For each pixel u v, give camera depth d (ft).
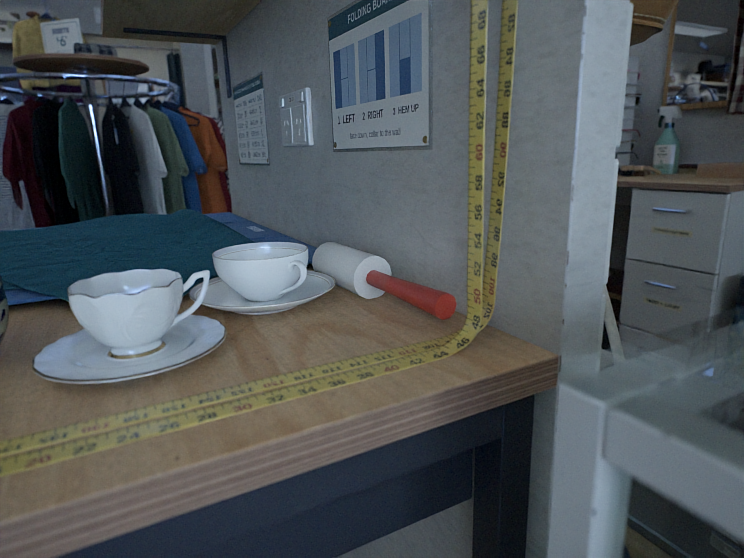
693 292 5.015
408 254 1.677
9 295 1.629
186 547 0.823
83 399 1.000
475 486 1.264
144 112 6.434
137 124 6.600
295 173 2.535
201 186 7.606
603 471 0.611
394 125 1.622
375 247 1.880
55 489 0.729
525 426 1.170
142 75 18.535
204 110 15.876
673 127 6.278
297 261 1.447
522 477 1.205
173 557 0.816
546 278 1.152
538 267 1.169
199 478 0.788
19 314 1.567
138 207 6.520
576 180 1.051
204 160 7.495
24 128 6.055
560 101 1.047
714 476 0.482
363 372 1.079
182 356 1.102
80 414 0.941
